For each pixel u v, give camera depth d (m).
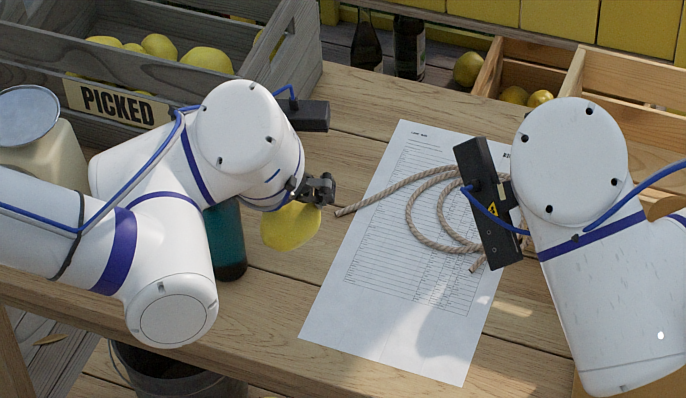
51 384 2.802
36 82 2.001
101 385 2.489
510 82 2.851
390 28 3.026
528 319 1.765
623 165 1.002
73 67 1.940
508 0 2.235
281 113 1.342
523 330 1.753
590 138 1.004
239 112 1.327
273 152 1.325
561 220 1.010
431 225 1.898
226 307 1.814
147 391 2.245
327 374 1.722
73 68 1.942
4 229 1.161
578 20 2.204
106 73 1.919
